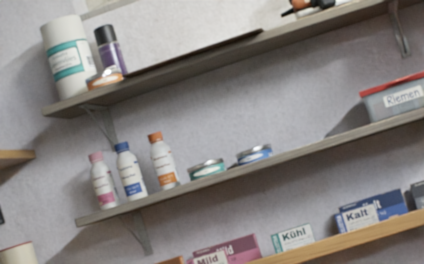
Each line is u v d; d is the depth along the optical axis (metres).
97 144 2.367
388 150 2.258
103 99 2.218
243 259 2.271
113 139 2.354
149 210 2.352
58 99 2.379
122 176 2.230
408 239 2.257
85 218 2.170
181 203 2.339
